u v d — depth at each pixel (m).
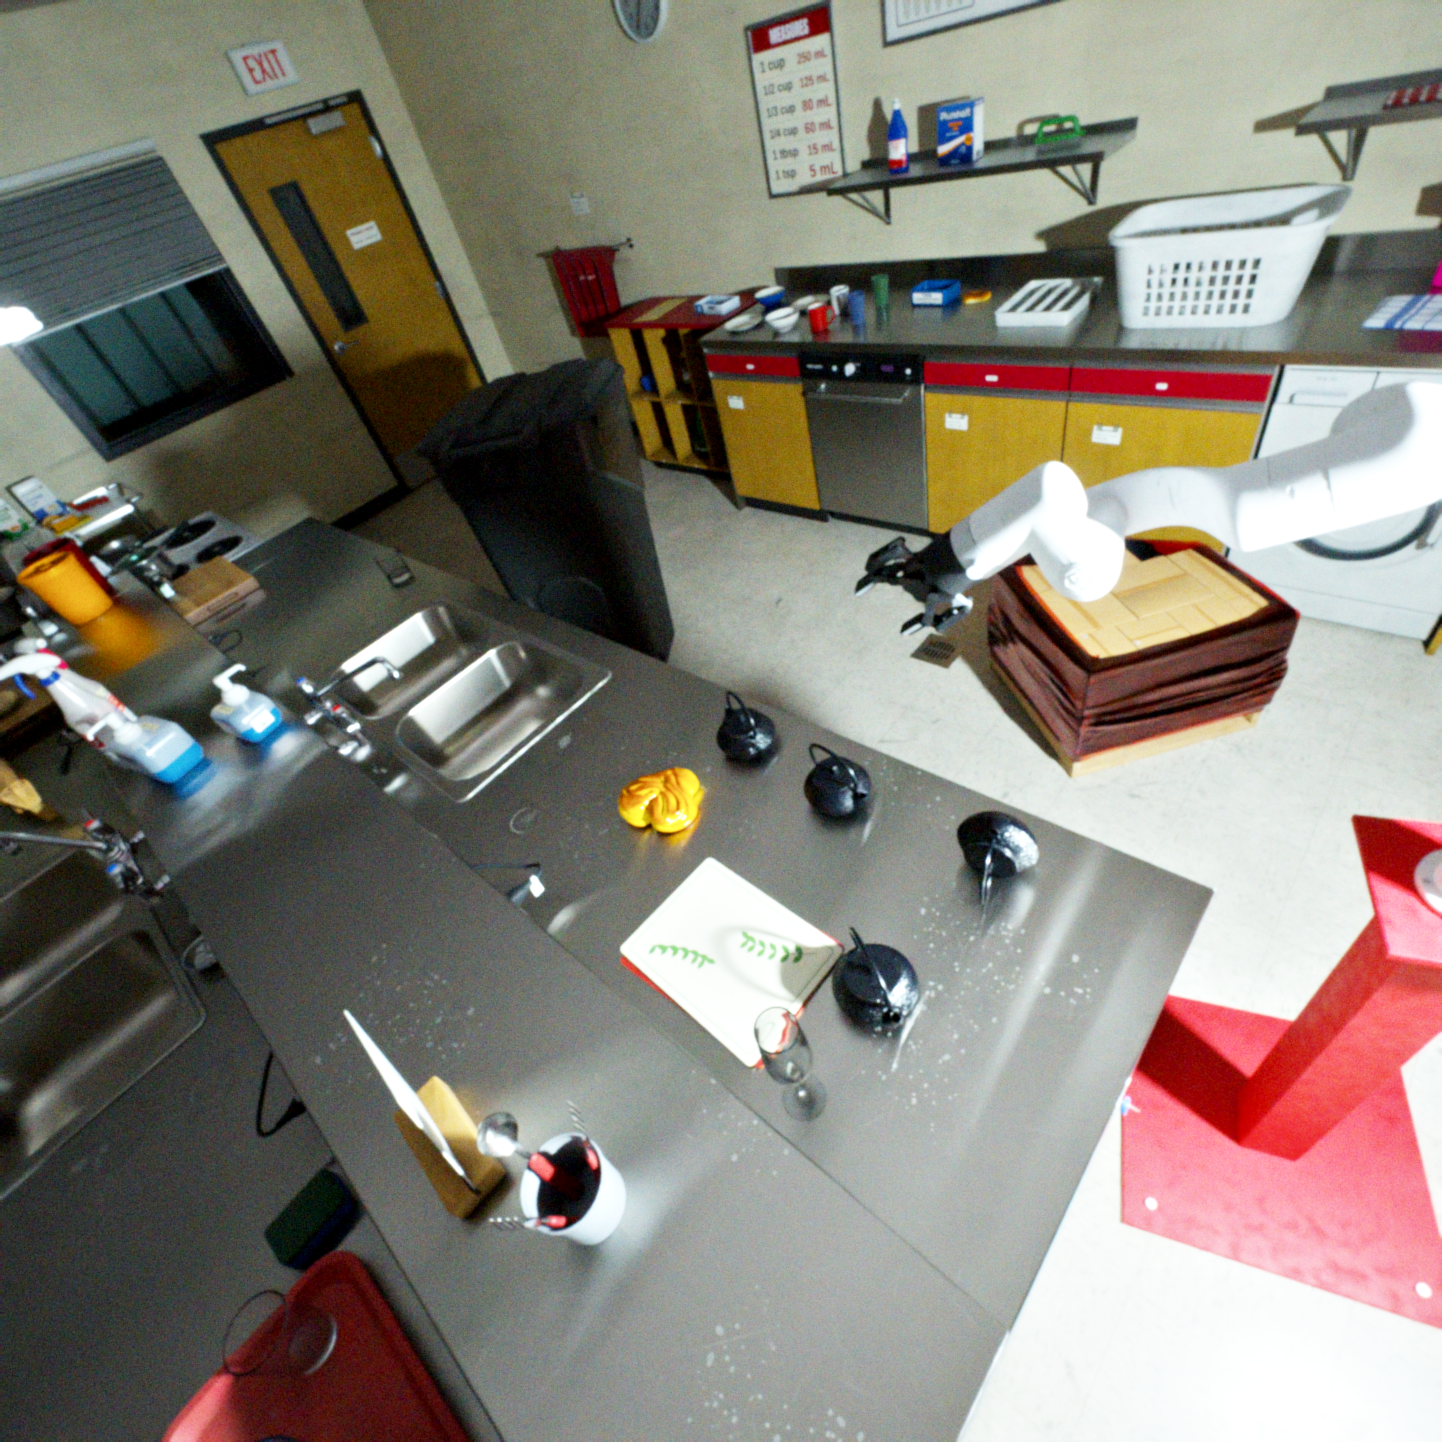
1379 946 1.019
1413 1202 1.391
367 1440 0.788
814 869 1.175
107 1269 0.987
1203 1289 1.383
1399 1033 1.064
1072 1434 1.290
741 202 3.520
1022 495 0.770
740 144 3.336
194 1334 0.905
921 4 2.565
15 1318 0.970
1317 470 0.639
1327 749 2.133
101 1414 0.867
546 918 1.232
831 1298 0.667
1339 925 1.784
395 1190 0.828
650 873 1.247
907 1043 0.951
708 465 4.323
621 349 4.209
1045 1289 1.436
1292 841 1.962
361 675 2.050
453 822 1.454
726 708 1.426
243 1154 1.059
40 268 3.678
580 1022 0.921
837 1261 0.686
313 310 4.628
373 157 4.588
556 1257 0.743
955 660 2.775
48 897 1.679
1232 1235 1.418
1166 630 1.995
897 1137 0.877
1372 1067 1.148
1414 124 2.028
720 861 1.231
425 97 4.450
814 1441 0.604
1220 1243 1.414
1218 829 2.036
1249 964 1.769
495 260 5.009
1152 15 2.223
